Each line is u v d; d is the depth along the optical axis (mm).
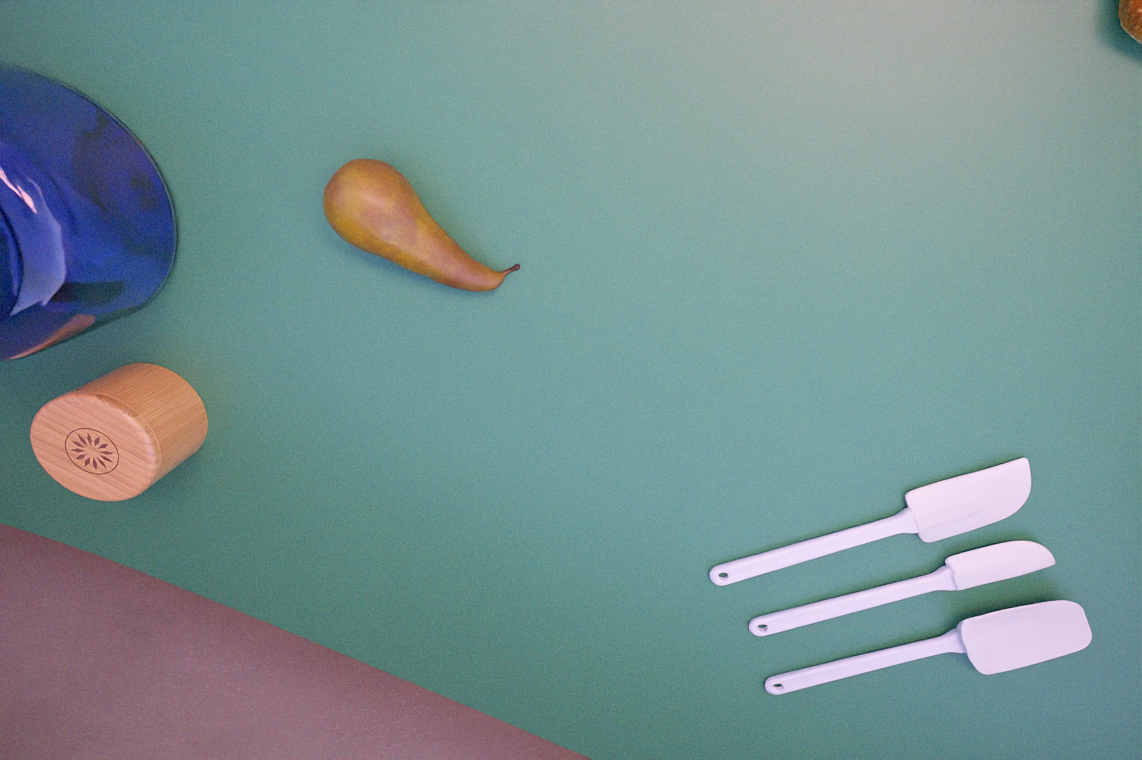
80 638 676
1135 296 496
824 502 574
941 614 603
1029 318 507
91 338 579
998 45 448
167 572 661
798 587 606
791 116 472
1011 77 453
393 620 659
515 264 525
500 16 466
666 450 570
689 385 548
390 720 742
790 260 506
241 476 615
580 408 563
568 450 578
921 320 514
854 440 552
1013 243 489
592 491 590
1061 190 475
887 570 592
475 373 560
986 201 481
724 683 651
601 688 666
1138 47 445
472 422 577
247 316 560
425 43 476
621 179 496
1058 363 516
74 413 524
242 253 541
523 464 587
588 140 489
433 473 597
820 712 653
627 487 586
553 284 528
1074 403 526
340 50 482
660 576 615
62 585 712
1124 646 597
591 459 579
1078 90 454
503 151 496
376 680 775
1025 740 641
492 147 496
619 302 529
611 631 641
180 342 573
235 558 648
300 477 610
